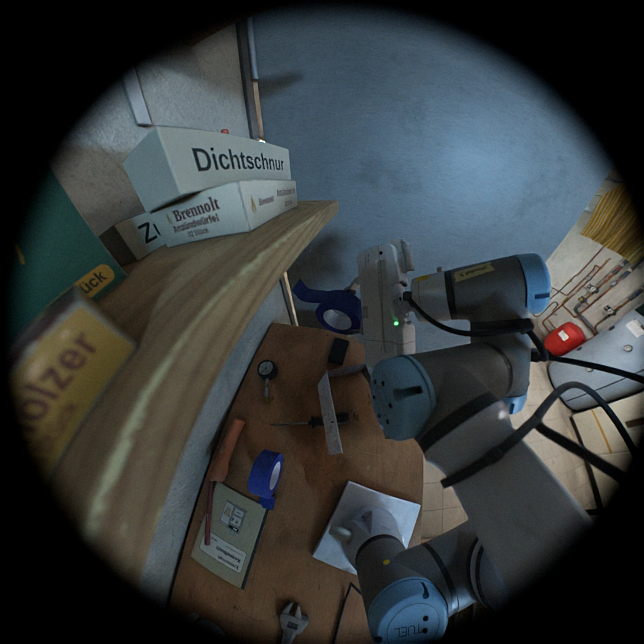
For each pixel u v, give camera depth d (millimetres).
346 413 341
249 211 82
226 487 224
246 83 116
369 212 359
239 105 144
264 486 187
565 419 711
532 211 200
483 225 290
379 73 104
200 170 56
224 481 234
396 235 393
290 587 99
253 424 333
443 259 409
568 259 1045
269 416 351
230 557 123
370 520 172
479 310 114
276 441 312
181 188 51
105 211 65
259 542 157
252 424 333
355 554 118
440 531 480
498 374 79
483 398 58
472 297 114
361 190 317
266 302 519
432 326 653
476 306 115
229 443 271
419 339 745
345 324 317
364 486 249
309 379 423
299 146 246
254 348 480
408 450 295
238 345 393
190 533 136
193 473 210
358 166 271
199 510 176
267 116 186
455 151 187
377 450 301
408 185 281
